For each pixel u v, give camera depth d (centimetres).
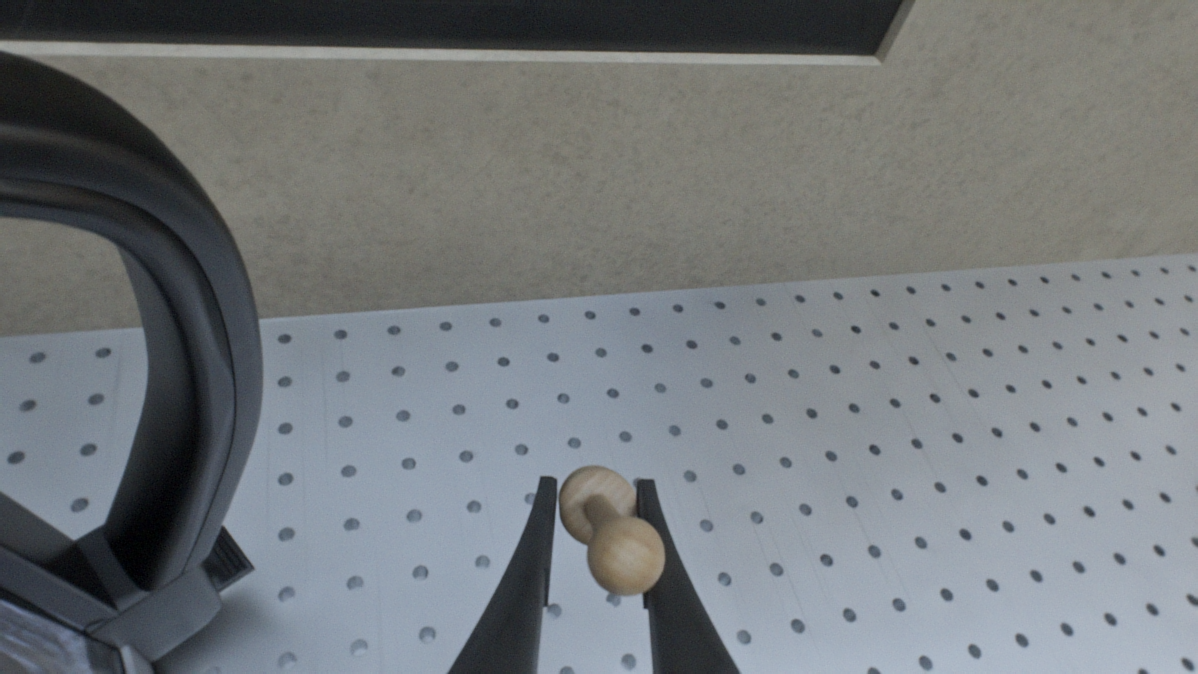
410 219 56.7
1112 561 37.9
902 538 36.6
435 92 48.7
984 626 34.6
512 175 55.7
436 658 29.8
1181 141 72.5
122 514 23.1
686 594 16.5
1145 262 53.1
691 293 43.8
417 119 49.9
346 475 34.5
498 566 32.3
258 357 19.5
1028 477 40.1
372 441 34.8
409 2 44.7
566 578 32.5
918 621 34.2
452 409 36.6
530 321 40.5
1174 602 37.1
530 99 50.8
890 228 72.2
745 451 38.0
